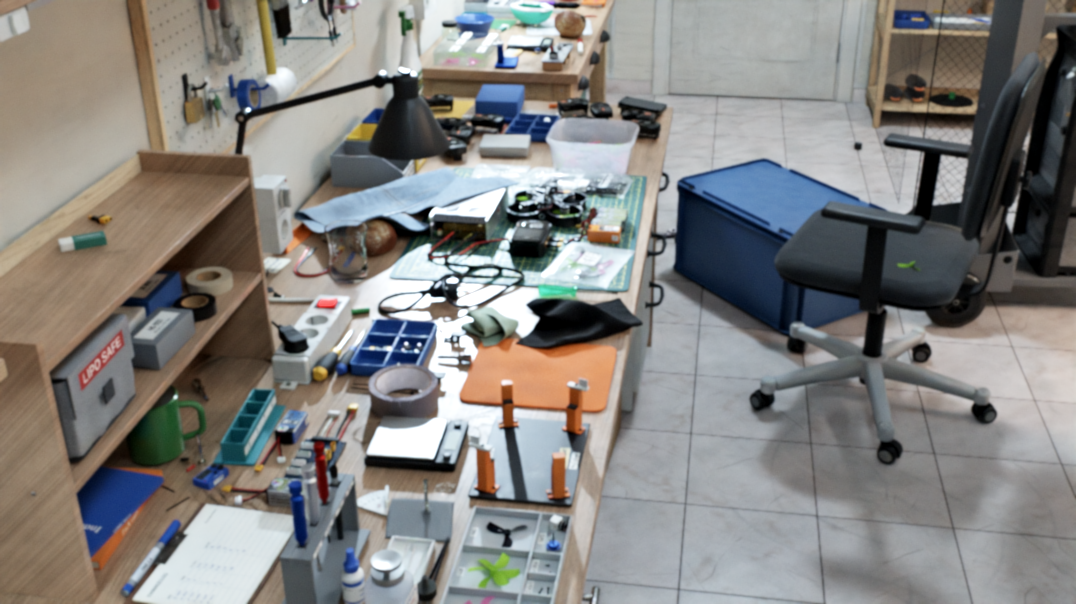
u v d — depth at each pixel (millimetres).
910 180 4687
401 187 2521
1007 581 2512
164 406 1598
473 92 3296
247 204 1778
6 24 1061
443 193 2418
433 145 1825
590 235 2306
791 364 3360
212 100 1985
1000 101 2540
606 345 1937
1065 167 3398
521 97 3085
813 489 2815
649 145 2843
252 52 2170
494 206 2352
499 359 1890
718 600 2463
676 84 5742
